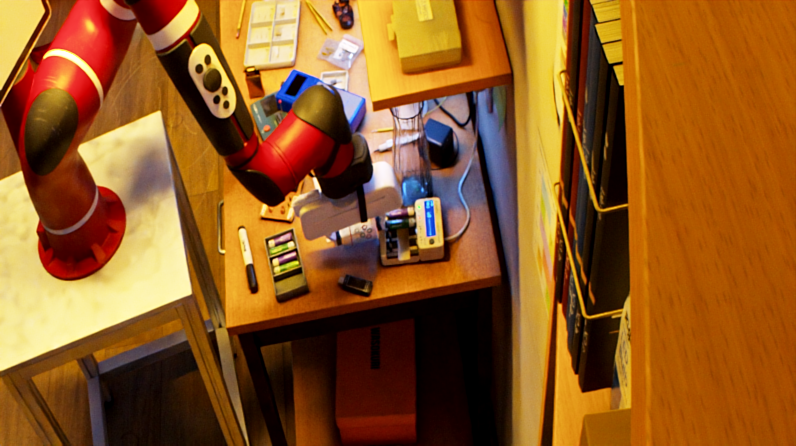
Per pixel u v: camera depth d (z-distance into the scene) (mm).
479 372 1935
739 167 167
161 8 1361
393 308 1796
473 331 2494
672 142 174
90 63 1674
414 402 2174
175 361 2783
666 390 154
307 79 1958
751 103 172
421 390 2318
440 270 1726
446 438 2245
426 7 1418
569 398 535
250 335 1859
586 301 489
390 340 2264
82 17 1692
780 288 154
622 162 398
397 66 1424
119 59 1740
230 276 1867
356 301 1753
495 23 1403
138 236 1951
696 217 166
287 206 1886
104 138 2108
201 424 2665
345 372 2265
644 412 155
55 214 1854
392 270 1758
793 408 145
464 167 1808
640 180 173
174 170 2175
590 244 456
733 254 160
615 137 388
